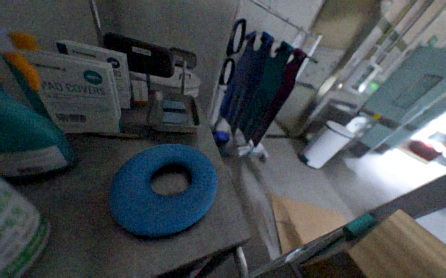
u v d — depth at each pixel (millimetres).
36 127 189
